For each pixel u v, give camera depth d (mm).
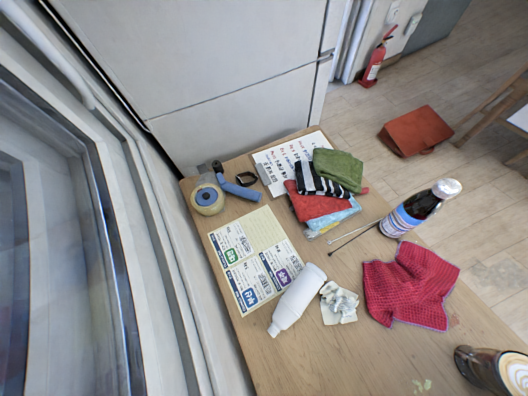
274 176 795
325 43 750
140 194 496
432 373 543
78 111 425
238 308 603
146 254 386
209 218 727
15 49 354
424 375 541
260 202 750
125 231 366
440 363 551
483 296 1293
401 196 1581
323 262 654
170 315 370
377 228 700
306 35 697
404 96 2038
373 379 537
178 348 351
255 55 666
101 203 381
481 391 533
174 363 325
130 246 356
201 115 735
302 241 684
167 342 329
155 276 380
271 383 535
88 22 477
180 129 741
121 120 547
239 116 810
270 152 846
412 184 1624
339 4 679
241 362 596
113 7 476
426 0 1875
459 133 1824
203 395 329
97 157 426
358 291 618
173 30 538
